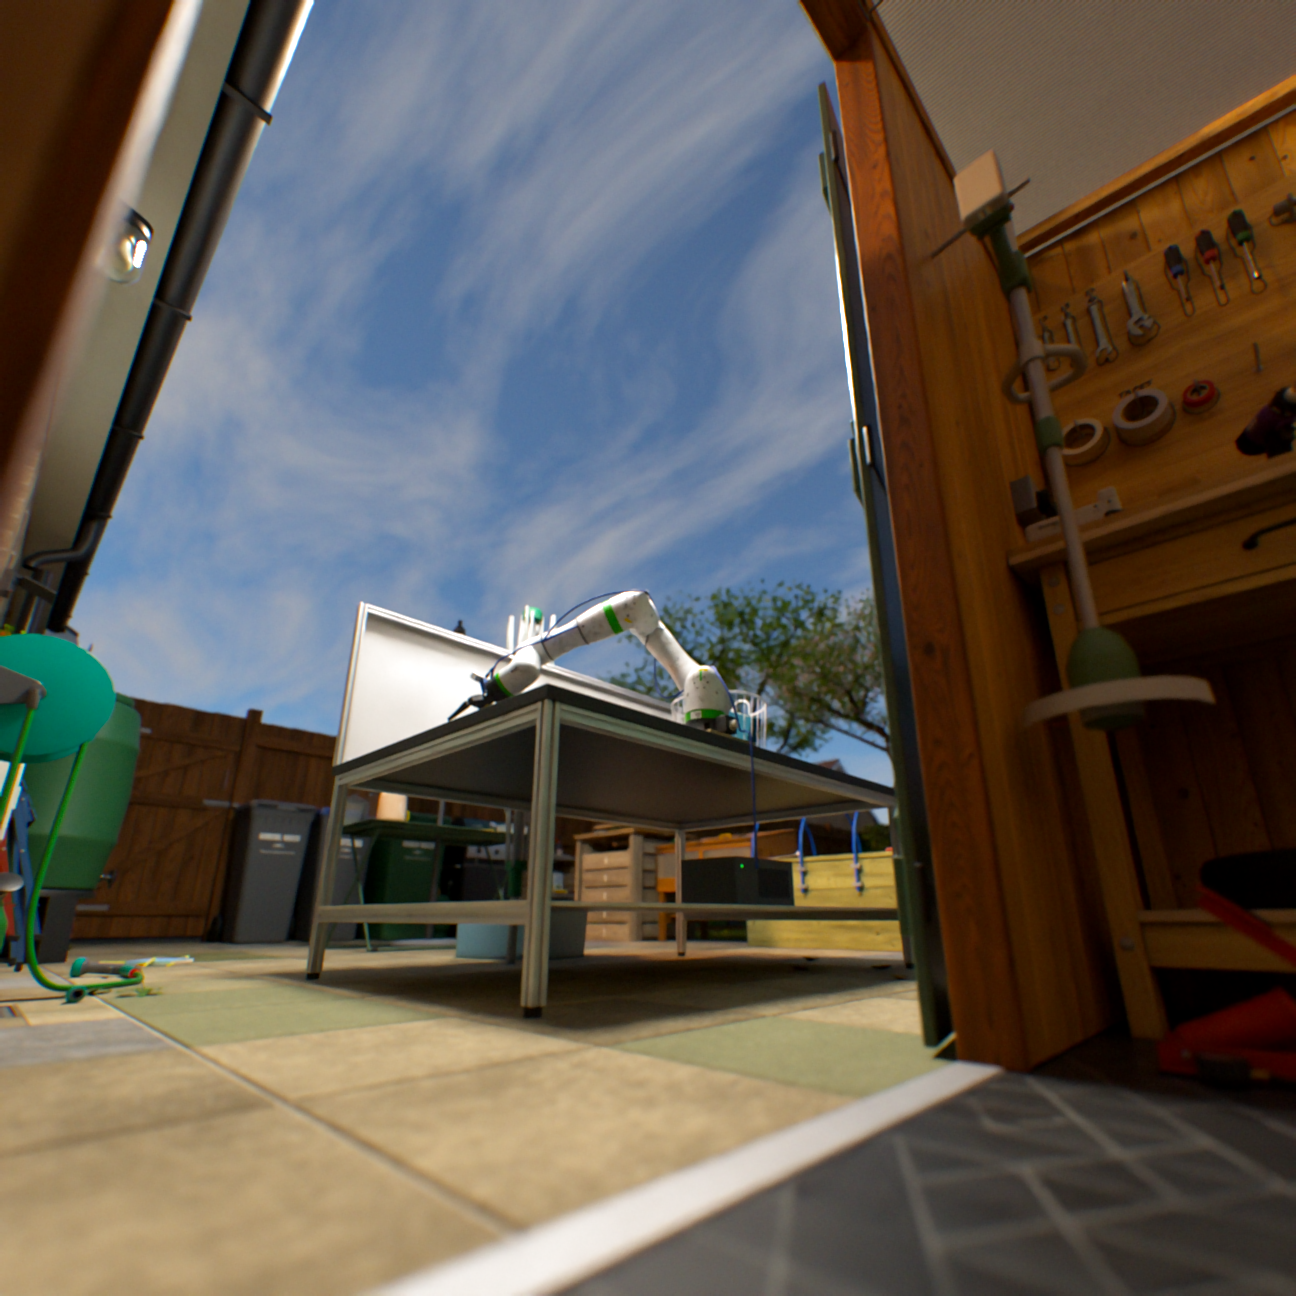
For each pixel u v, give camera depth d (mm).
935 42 1690
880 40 1596
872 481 1261
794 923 4355
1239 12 1600
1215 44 1662
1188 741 1612
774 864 2785
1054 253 2125
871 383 1454
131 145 303
